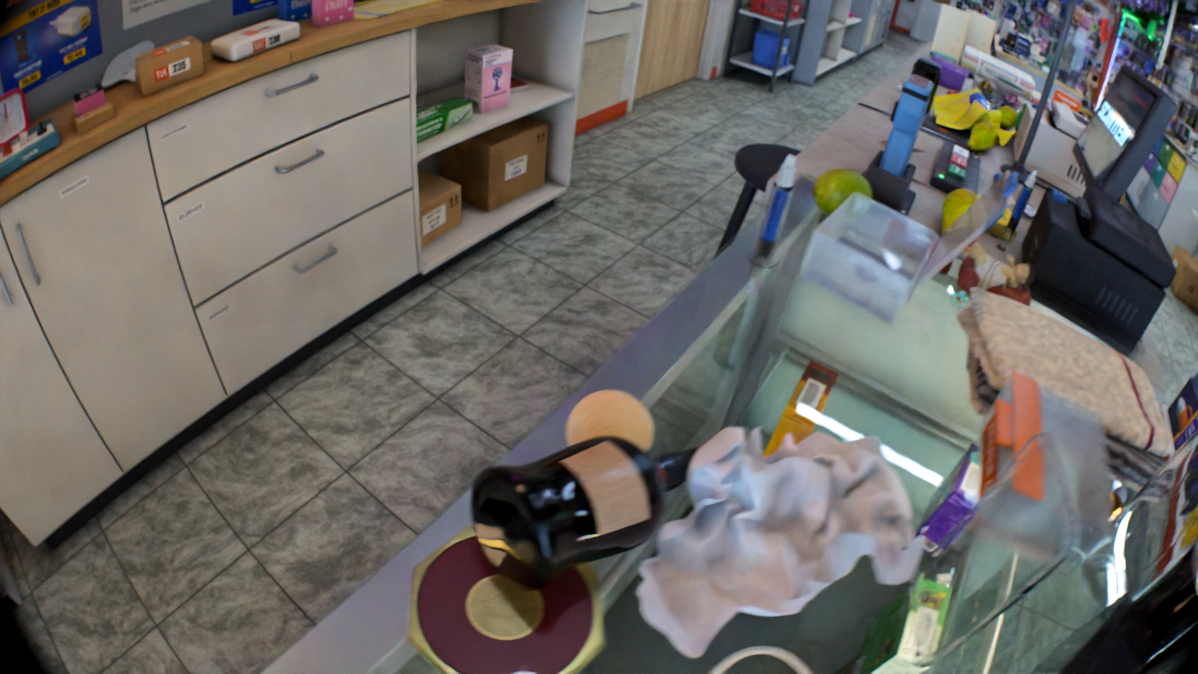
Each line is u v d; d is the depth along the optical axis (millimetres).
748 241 602
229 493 1258
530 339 1839
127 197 916
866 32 5210
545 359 1782
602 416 341
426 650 253
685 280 2161
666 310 503
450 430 1538
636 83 3403
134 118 848
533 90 2112
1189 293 2729
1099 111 789
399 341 1761
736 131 3323
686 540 310
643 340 472
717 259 570
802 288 818
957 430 736
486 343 1803
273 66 1088
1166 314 2598
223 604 1031
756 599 284
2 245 666
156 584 1007
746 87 4018
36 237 740
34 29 740
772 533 335
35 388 818
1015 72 1728
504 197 2205
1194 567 189
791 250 770
